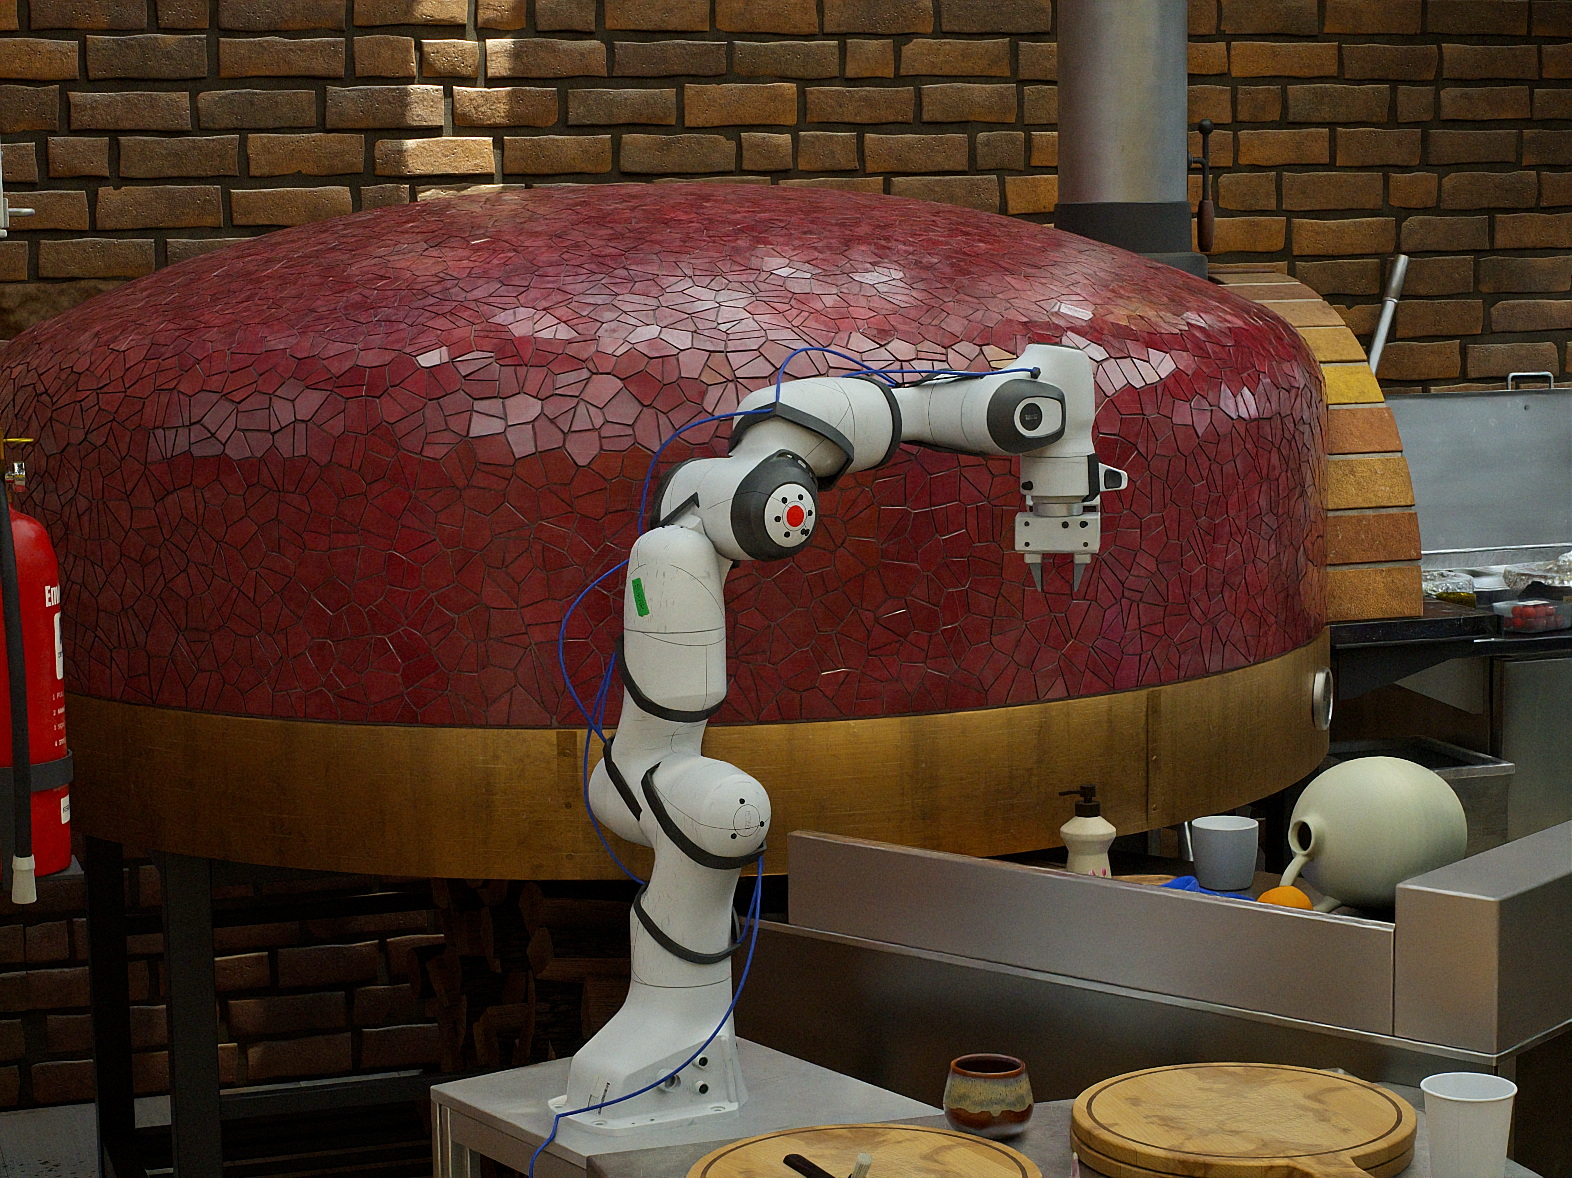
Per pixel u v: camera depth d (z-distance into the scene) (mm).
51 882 5839
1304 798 3697
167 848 3942
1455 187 6646
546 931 4359
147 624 3926
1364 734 6424
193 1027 3998
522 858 3749
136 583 3930
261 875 4009
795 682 3740
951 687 3804
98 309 4283
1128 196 4817
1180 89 4840
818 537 3725
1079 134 4838
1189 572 4013
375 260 4075
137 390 3927
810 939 3697
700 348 3744
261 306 3996
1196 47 6408
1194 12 6400
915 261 4056
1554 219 6735
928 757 3796
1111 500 3899
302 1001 6029
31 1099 5887
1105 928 3402
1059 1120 3004
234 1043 6002
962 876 3528
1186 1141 2814
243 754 3851
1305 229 6540
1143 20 4784
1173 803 4019
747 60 6098
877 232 4163
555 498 3693
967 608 3803
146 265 5766
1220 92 6440
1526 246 6721
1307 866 3680
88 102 5694
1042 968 3466
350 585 3762
